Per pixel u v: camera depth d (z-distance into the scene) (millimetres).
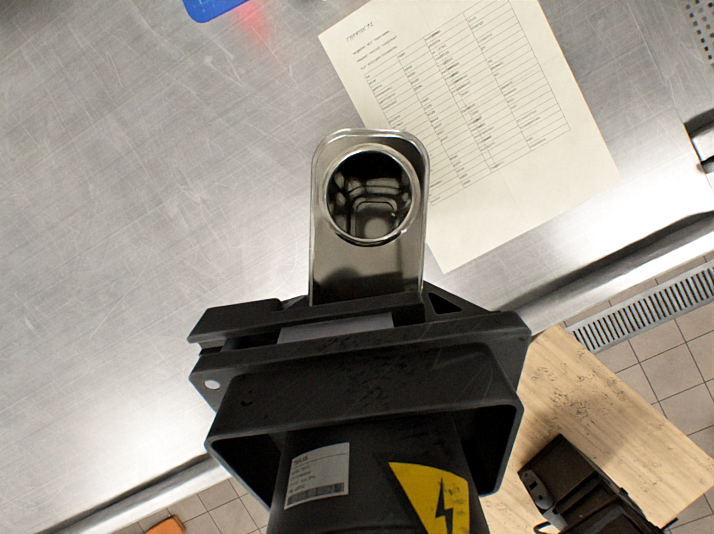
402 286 135
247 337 102
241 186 311
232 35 294
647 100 272
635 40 267
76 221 330
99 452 363
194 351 337
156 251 327
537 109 280
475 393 66
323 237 135
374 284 136
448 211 297
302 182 305
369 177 215
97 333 344
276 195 309
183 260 325
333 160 131
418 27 280
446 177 293
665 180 278
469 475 69
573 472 365
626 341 1147
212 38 296
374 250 134
